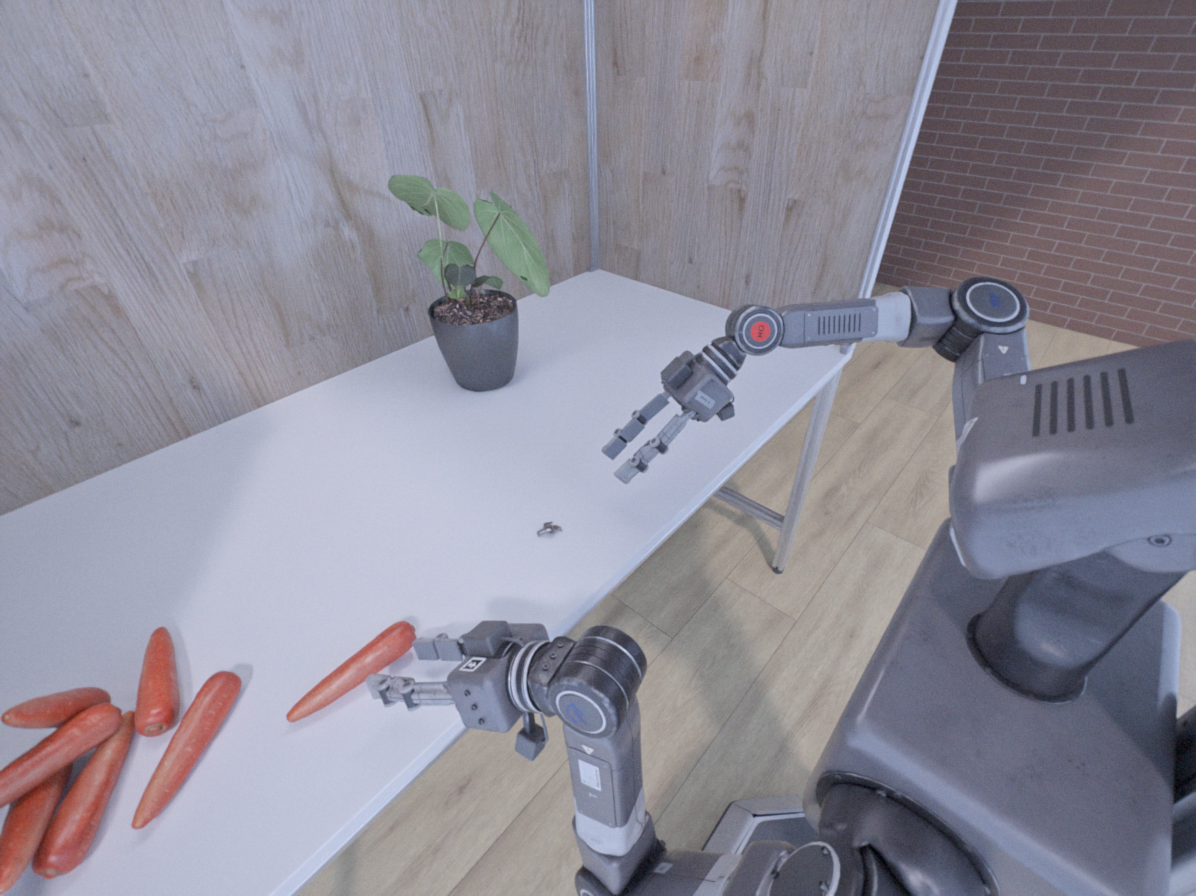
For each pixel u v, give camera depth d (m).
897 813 0.379
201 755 0.609
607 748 0.478
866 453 2.311
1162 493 0.257
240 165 0.960
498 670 0.506
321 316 1.169
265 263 1.050
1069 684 0.395
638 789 0.555
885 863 0.385
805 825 1.034
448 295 1.089
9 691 0.668
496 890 1.166
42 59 0.748
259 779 0.589
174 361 1.001
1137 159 2.696
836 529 1.973
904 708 0.400
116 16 0.783
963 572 0.497
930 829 0.370
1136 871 0.324
